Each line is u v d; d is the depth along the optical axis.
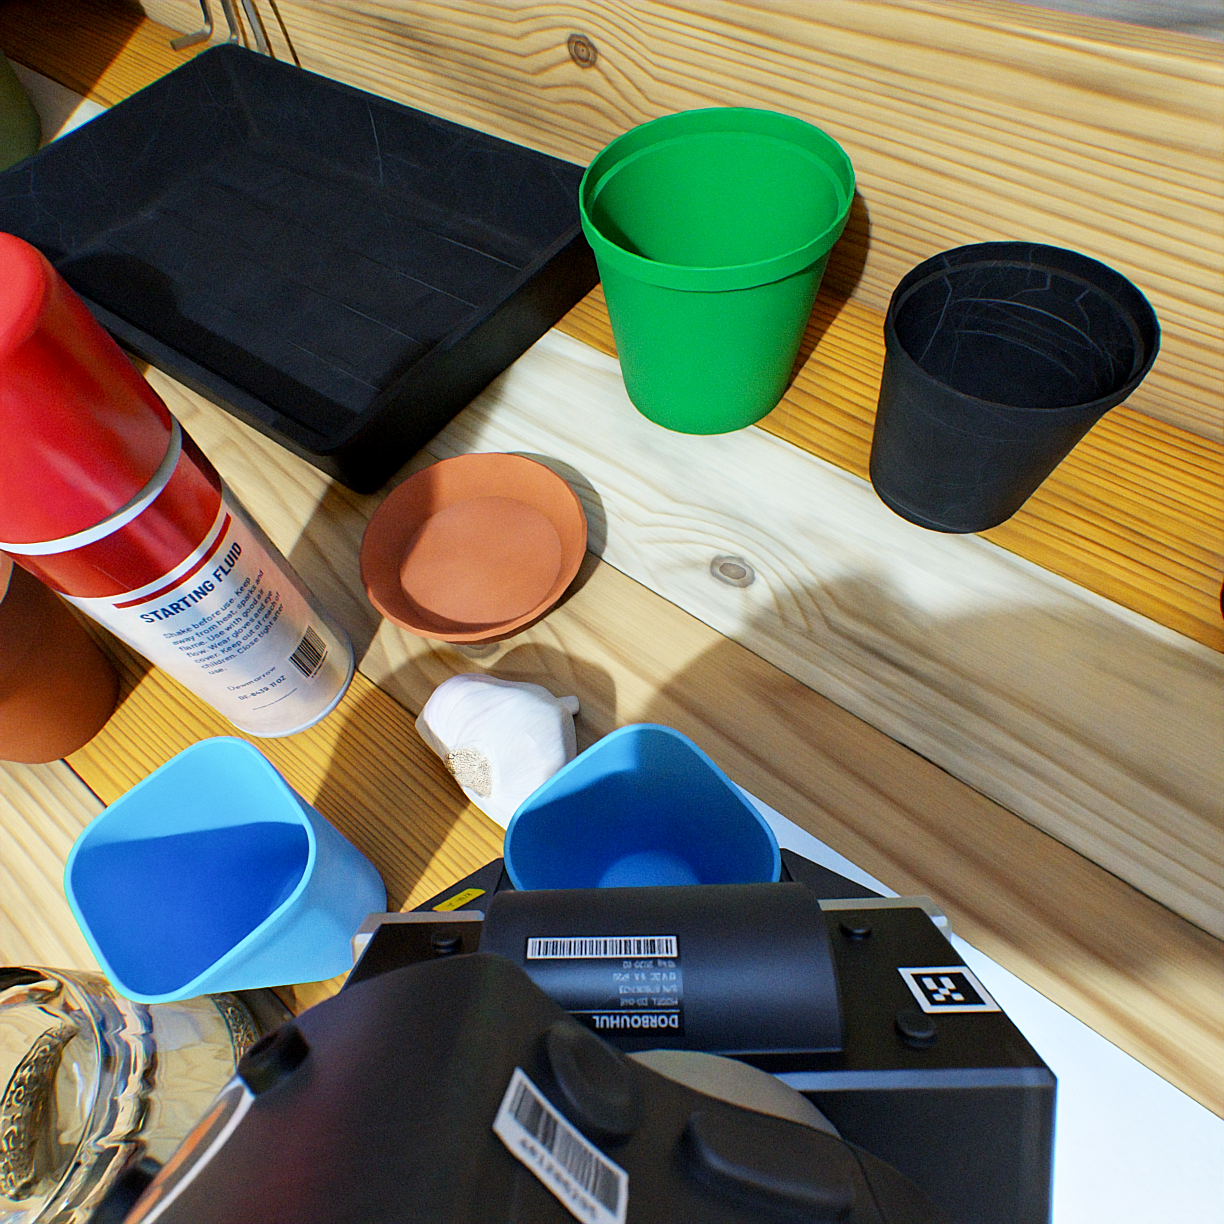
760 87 0.388
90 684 0.333
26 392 0.179
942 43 0.325
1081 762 0.302
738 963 0.118
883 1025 0.119
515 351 0.434
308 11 0.563
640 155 0.361
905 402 0.310
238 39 0.583
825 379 0.414
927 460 0.322
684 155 0.369
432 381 0.385
